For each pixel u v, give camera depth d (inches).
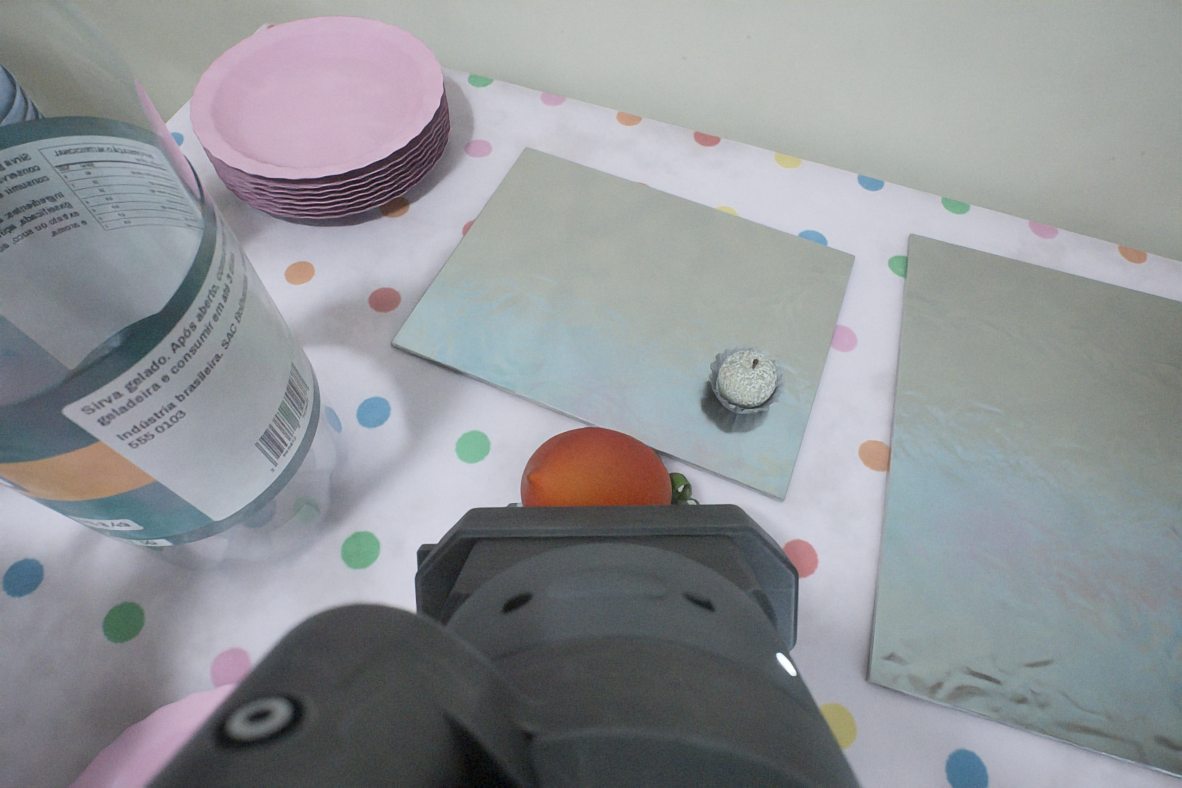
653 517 8.37
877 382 14.20
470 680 3.24
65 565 11.83
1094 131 15.16
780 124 17.83
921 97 15.90
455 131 17.58
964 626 11.65
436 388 13.83
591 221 15.98
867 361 14.45
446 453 13.13
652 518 8.34
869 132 17.12
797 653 11.50
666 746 3.18
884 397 14.03
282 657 3.00
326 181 14.61
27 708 10.69
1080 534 12.53
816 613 11.84
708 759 3.16
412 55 16.48
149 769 10.13
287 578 11.86
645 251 15.58
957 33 14.45
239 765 2.23
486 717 3.11
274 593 11.73
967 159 16.80
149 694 10.86
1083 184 16.29
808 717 4.04
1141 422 13.75
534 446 13.26
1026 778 10.63
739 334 14.52
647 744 3.18
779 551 8.05
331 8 19.56
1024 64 14.50
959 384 14.07
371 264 15.35
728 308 14.85
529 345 14.23
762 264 15.49
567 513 8.61
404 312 14.72
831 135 17.58
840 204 16.70
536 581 5.20
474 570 7.08
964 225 16.49
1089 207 16.75
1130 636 11.63
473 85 18.50
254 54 16.44
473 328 14.40
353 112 16.04
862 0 14.56
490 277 15.08
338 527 12.34
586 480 10.15
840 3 14.76
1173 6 12.67
